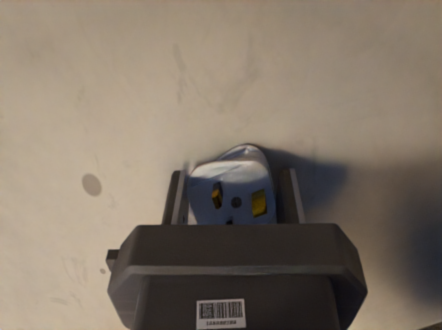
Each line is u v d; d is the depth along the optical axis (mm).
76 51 173
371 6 158
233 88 176
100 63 175
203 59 170
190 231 139
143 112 186
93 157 204
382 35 162
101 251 246
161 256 132
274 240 134
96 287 268
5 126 198
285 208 165
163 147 197
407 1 158
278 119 184
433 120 181
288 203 165
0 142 204
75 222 233
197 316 120
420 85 173
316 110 180
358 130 184
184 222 184
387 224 217
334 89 174
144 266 130
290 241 134
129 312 153
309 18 159
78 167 208
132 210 224
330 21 160
